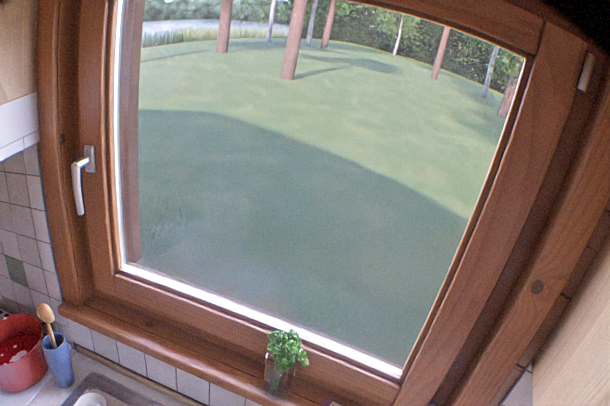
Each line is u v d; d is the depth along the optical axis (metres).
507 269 0.647
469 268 0.663
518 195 0.533
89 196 0.885
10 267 1.159
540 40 0.336
